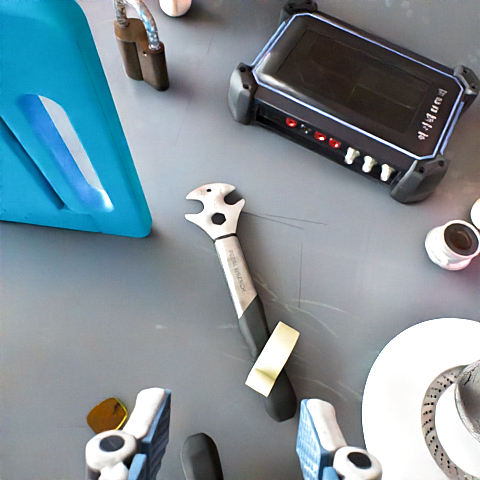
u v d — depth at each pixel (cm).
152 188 45.7
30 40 20.0
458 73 48.7
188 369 38.5
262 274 42.6
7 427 35.6
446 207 47.2
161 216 44.5
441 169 43.1
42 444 35.3
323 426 15.3
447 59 56.6
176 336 39.6
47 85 22.9
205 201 44.7
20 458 34.8
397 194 46.2
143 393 16.5
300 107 45.7
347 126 45.0
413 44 57.3
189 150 48.0
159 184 46.0
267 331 38.3
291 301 41.7
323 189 47.1
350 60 48.9
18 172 32.6
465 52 57.3
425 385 35.3
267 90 46.3
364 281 43.0
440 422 34.1
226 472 35.4
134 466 12.6
